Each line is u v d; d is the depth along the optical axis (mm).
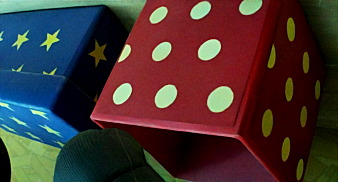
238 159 221
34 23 277
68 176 69
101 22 244
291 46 168
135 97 171
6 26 297
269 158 152
